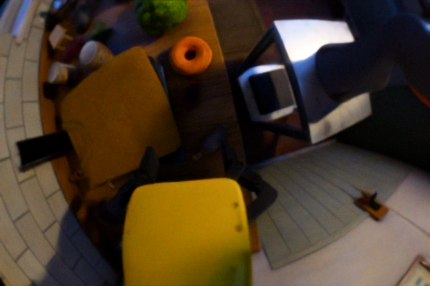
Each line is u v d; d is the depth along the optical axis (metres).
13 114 0.139
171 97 0.360
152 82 0.293
